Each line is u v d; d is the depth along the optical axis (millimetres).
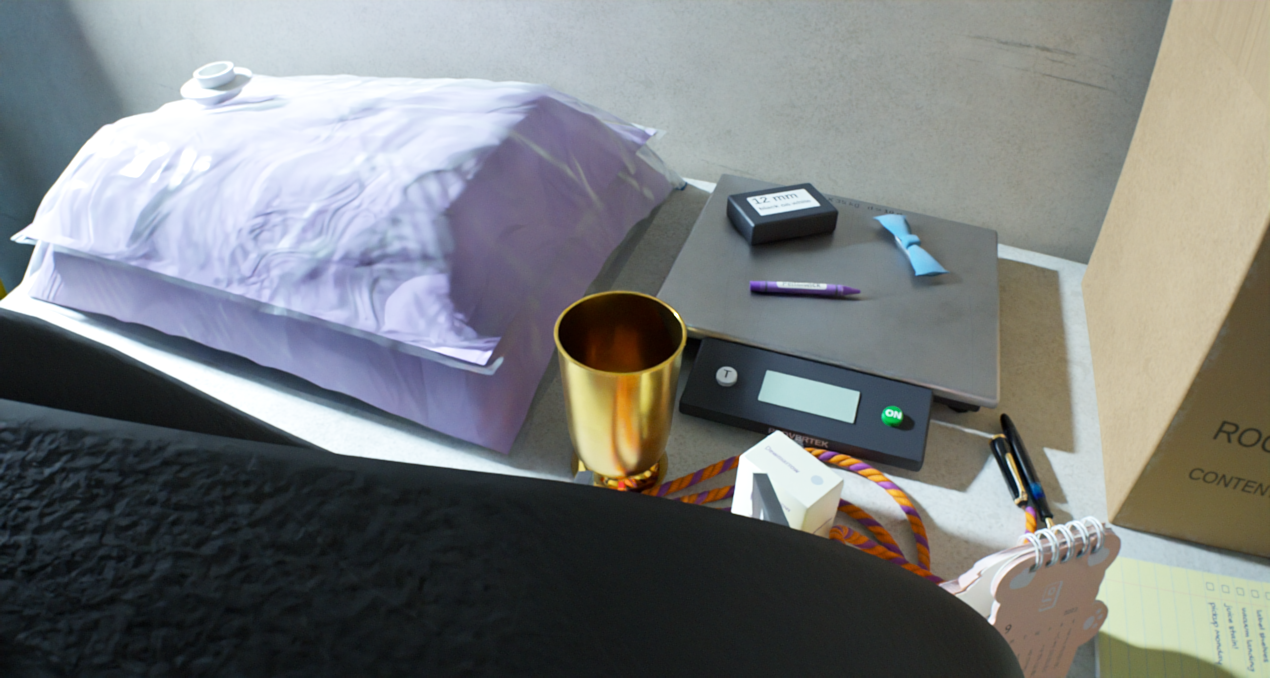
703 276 697
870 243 740
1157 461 489
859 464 572
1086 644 463
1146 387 522
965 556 520
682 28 818
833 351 625
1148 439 496
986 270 712
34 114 1265
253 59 1026
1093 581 390
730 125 867
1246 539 497
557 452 590
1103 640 458
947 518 545
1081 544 373
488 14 879
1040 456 587
